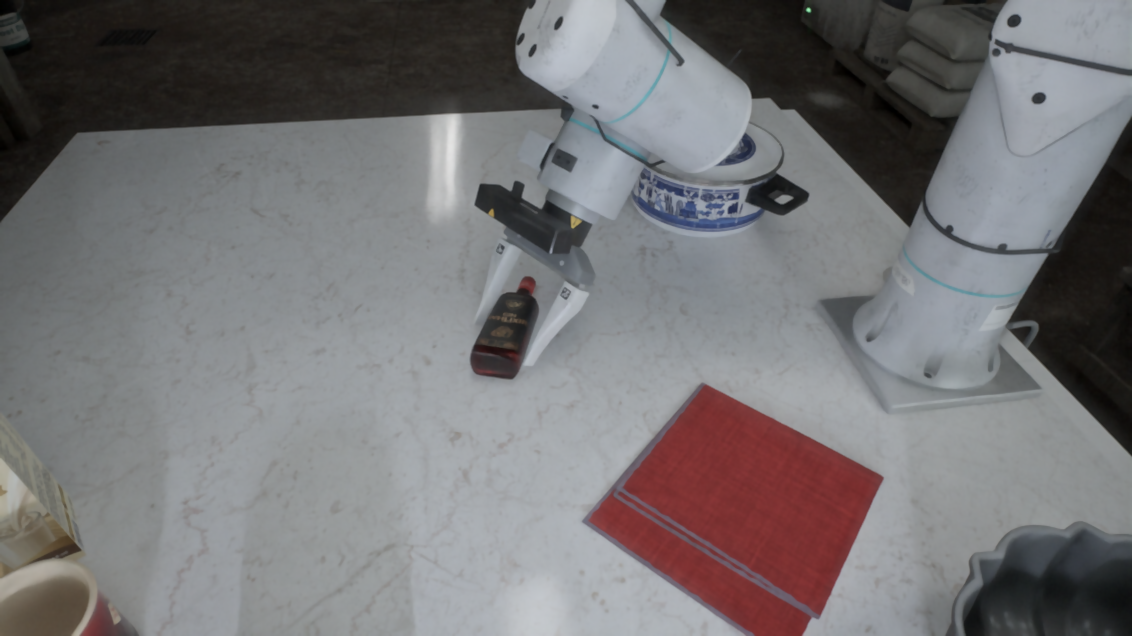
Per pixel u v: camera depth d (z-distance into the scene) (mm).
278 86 3477
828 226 992
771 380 754
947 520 622
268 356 773
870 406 727
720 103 587
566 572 579
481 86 3510
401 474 653
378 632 539
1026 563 524
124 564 580
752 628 543
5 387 732
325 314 830
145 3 4484
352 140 1180
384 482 646
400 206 1019
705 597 562
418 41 4003
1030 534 505
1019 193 591
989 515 627
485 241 952
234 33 4068
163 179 1071
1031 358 791
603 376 756
